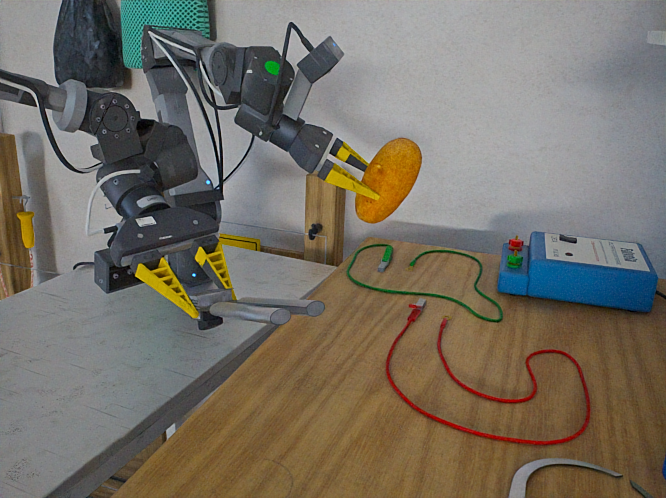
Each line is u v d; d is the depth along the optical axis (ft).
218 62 2.916
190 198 3.605
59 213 6.116
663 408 2.422
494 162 4.650
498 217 4.760
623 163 4.371
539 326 3.053
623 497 1.947
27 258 5.772
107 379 2.728
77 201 6.002
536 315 3.170
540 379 2.588
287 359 2.661
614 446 2.186
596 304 3.262
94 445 2.308
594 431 2.264
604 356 2.794
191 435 2.152
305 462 2.044
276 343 2.789
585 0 4.155
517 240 3.674
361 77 4.781
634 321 3.148
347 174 2.804
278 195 5.299
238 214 5.477
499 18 4.353
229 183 5.416
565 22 4.230
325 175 2.727
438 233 4.948
